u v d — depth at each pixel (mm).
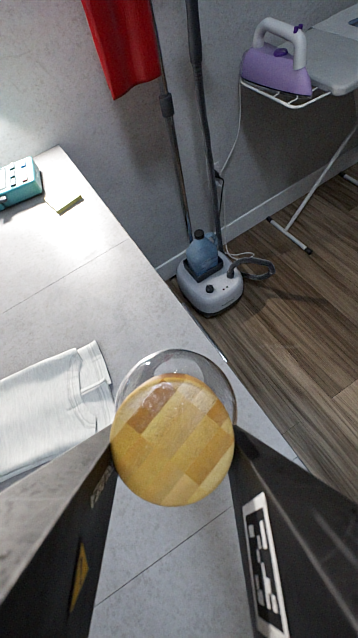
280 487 63
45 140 816
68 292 562
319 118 1355
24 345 522
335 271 1488
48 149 834
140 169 1050
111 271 567
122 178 1038
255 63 841
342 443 1127
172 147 901
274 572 56
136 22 554
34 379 471
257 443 93
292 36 729
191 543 342
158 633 309
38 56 676
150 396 93
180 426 92
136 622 317
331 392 1221
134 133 939
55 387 459
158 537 350
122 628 317
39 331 530
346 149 1672
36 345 517
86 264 588
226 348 1400
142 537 353
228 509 351
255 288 1527
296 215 1568
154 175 1102
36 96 731
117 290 542
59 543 52
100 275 567
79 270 584
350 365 1258
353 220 1618
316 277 1492
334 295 1427
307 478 68
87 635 69
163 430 92
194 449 91
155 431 92
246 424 393
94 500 74
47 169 784
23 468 413
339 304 1400
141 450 91
